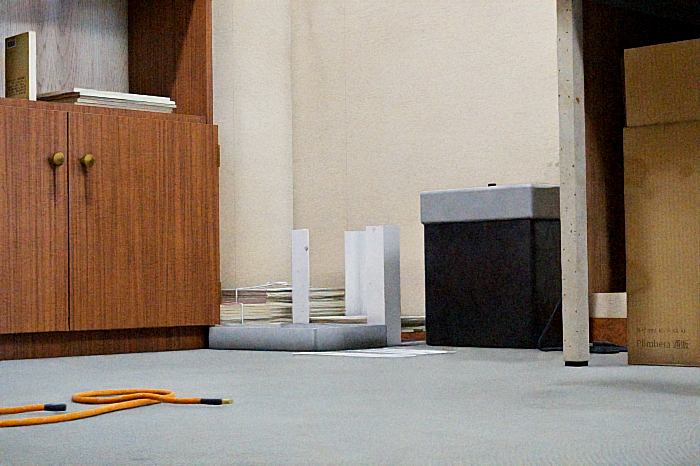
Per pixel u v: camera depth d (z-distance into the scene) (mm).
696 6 2578
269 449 1265
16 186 2833
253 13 3759
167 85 3325
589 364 2432
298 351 3006
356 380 2124
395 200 3569
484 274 3084
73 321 2919
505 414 1559
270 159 3785
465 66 3411
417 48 3523
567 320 2387
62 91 3056
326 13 3756
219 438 1360
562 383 2004
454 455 1203
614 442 1280
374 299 3224
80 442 1343
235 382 2118
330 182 3736
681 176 2339
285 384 2062
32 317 2849
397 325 3232
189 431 1428
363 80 3655
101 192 2980
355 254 3575
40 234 2869
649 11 2563
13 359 2855
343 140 3704
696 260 2318
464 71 3413
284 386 2023
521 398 1764
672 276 2350
